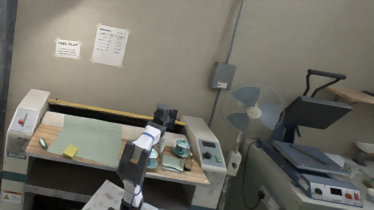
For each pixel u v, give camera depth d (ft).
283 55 6.310
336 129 6.583
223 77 6.343
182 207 5.195
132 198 3.266
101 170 5.753
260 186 5.891
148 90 6.659
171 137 5.666
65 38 6.523
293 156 5.422
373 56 6.200
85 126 5.624
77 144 5.066
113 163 4.681
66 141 5.102
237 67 6.425
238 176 6.745
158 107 3.816
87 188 5.277
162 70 6.541
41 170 5.518
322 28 6.143
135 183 2.981
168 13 6.271
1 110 6.961
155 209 3.978
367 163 6.441
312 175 5.089
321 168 5.149
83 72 6.663
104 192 4.148
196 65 6.471
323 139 6.650
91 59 6.581
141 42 6.438
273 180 5.537
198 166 4.998
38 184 5.197
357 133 6.573
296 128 5.953
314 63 6.305
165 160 4.941
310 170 5.450
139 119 6.066
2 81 6.705
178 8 6.237
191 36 6.344
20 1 6.411
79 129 5.560
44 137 5.120
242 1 6.046
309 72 5.442
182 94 6.630
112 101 6.767
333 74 5.402
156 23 6.331
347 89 6.287
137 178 2.968
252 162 6.298
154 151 4.838
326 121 5.647
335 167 5.261
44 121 5.615
